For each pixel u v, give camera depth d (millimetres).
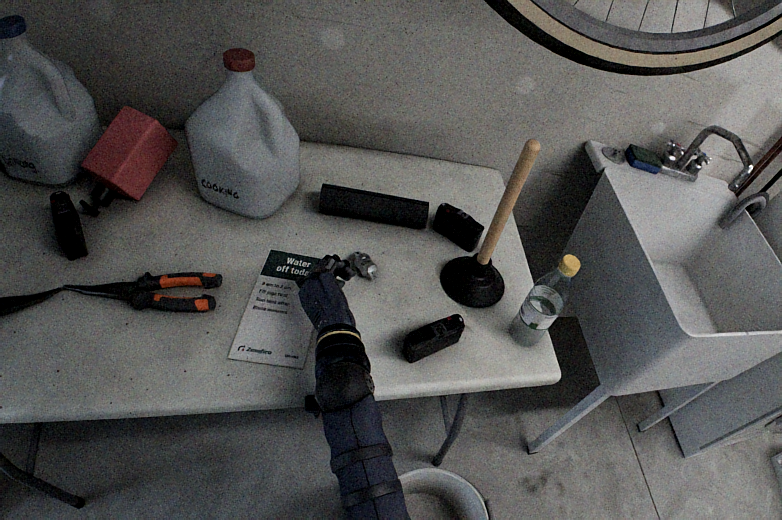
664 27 830
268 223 643
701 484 1728
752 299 1279
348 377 472
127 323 453
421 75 770
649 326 875
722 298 1374
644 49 535
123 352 435
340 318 522
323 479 1087
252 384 509
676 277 1447
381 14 641
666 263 1461
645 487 1591
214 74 604
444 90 816
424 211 765
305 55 650
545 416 1556
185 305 489
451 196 892
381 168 838
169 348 471
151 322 472
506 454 1402
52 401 359
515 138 984
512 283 839
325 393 460
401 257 743
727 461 1872
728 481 1808
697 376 1135
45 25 386
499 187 987
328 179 755
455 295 747
